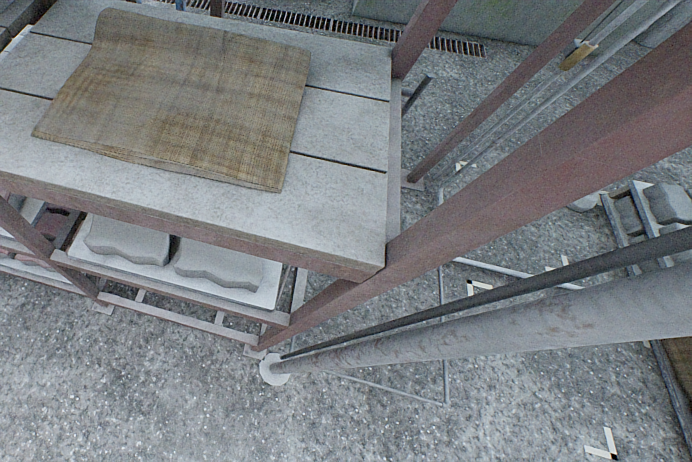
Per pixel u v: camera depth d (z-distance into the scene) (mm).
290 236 362
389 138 474
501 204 220
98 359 1210
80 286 1018
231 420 1123
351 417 1132
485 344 307
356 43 530
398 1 2143
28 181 407
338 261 365
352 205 382
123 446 1084
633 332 205
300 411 1139
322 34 2185
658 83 145
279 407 1144
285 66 462
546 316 249
